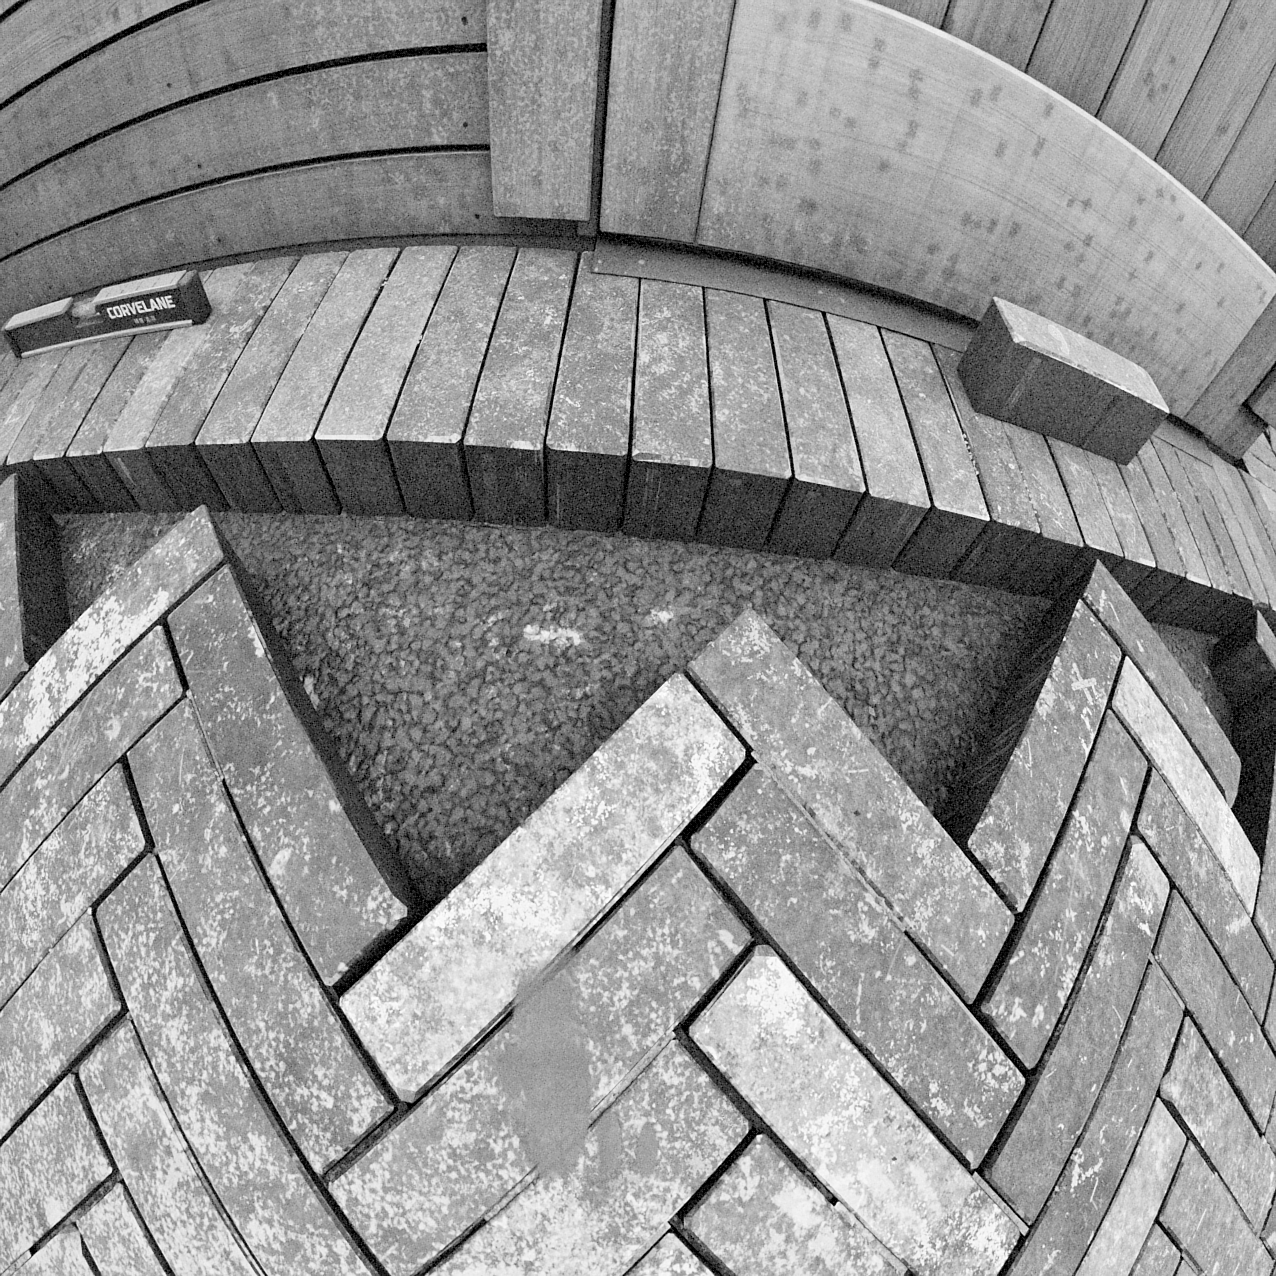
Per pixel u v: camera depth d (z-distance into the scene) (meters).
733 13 0.309
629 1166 0.222
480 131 0.398
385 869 0.272
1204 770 0.344
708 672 0.328
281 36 0.295
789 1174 0.226
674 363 0.431
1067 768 0.329
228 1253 0.169
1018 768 0.325
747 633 0.341
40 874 0.220
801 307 0.490
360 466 0.393
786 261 0.479
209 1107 0.199
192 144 0.348
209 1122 0.196
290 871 0.256
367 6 0.294
